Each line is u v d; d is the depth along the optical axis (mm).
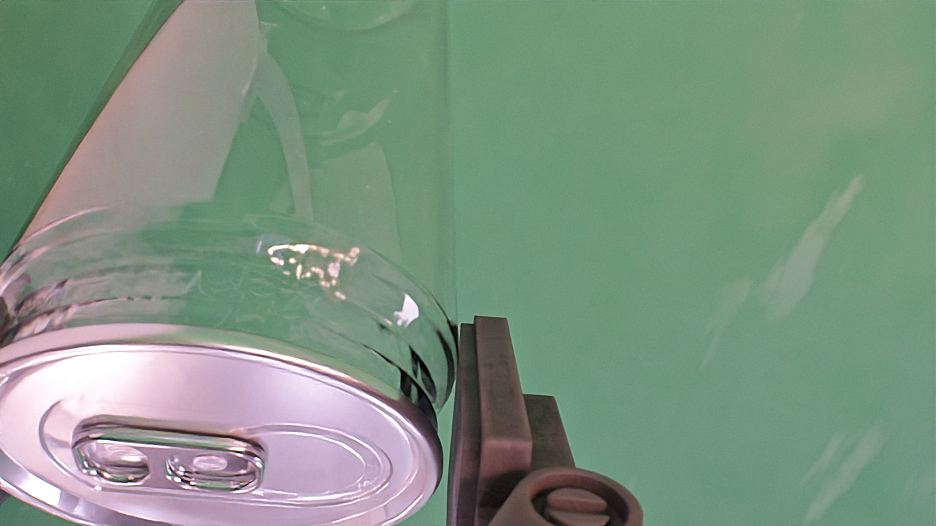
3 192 372
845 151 255
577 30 276
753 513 287
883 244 255
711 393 283
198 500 101
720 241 271
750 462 283
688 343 283
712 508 291
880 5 247
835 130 255
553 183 286
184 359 72
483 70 287
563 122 280
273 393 78
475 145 293
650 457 295
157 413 82
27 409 80
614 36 272
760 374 277
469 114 291
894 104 250
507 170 291
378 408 77
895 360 261
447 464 322
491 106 288
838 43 252
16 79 358
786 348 272
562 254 291
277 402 80
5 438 85
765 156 262
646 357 288
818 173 258
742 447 283
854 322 262
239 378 75
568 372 299
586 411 300
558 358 299
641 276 283
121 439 83
